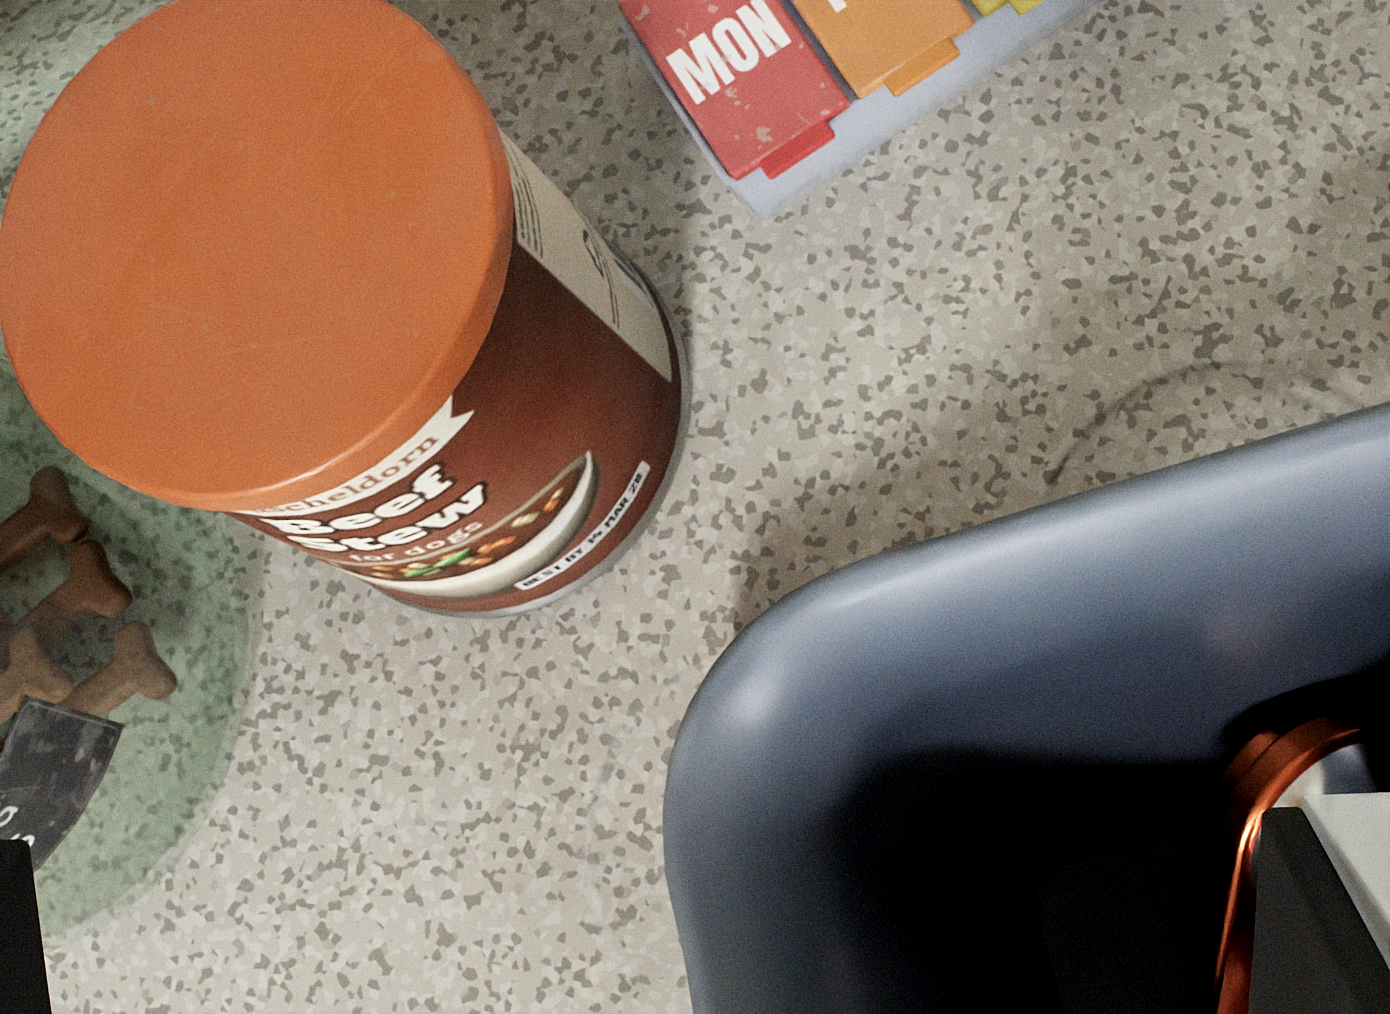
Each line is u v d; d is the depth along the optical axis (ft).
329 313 1.249
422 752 1.599
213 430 1.256
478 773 1.587
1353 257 1.489
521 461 1.387
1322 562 1.062
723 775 1.080
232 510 1.277
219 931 1.618
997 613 1.072
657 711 1.562
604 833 1.559
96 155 1.301
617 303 1.460
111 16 1.643
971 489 1.531
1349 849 0.370
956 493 1.533
